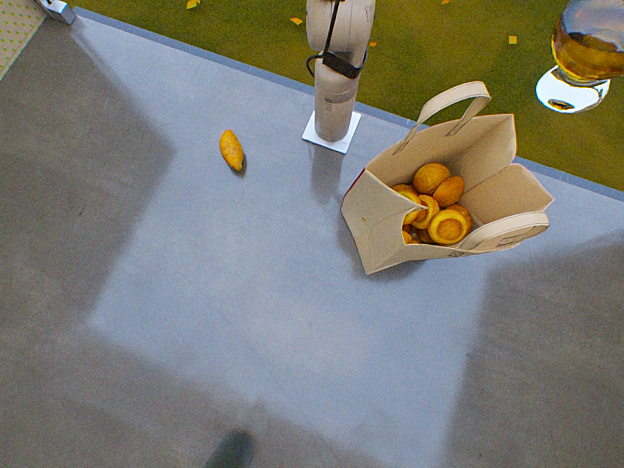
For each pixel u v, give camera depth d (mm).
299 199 714
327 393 621
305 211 708
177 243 688
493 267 682
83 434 601
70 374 625
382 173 589
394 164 568
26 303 655
